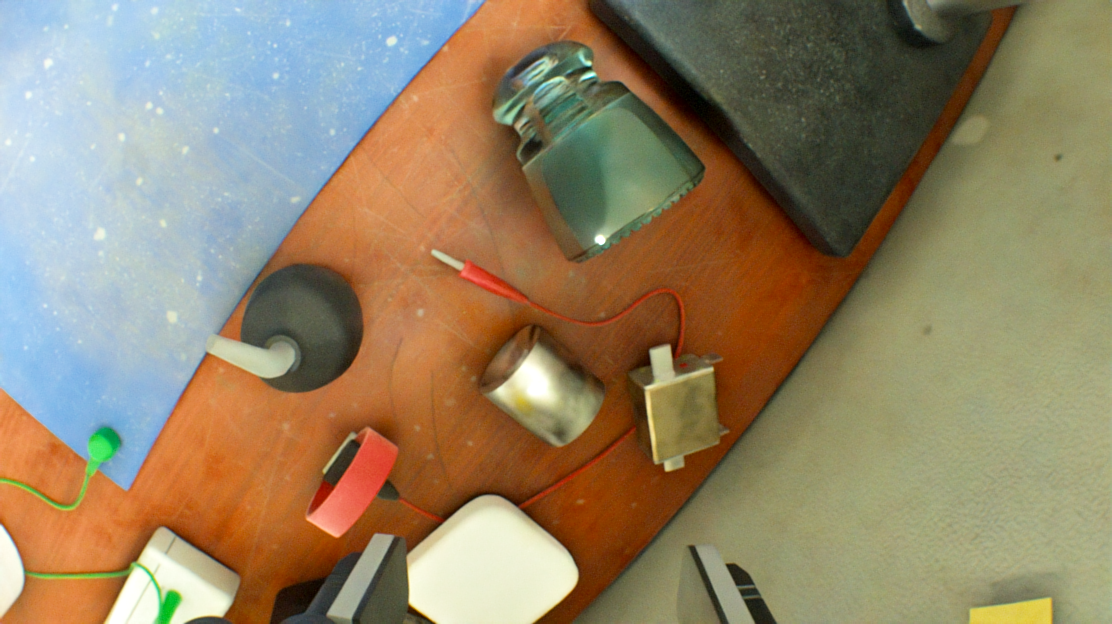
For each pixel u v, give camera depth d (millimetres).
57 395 264
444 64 283
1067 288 227
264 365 189
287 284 230
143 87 244
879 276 361
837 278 368
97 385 270
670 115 317
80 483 279
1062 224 247
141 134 249
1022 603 164
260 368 188
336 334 234
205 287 276
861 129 311
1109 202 223
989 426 230
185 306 275
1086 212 235
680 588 131
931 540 222
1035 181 279
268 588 323
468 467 335
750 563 304
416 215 298
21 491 269
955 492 227
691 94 294
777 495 322
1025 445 208
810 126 302
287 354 204
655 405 321
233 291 280
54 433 267
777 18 284
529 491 348
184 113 253
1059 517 175
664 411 324
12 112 224
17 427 262
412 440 324
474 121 294
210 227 270
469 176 300
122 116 244
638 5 266
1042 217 263
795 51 290
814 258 360
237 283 280
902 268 346
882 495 262
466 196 302
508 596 335
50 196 241
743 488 349
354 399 311
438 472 332
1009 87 339
